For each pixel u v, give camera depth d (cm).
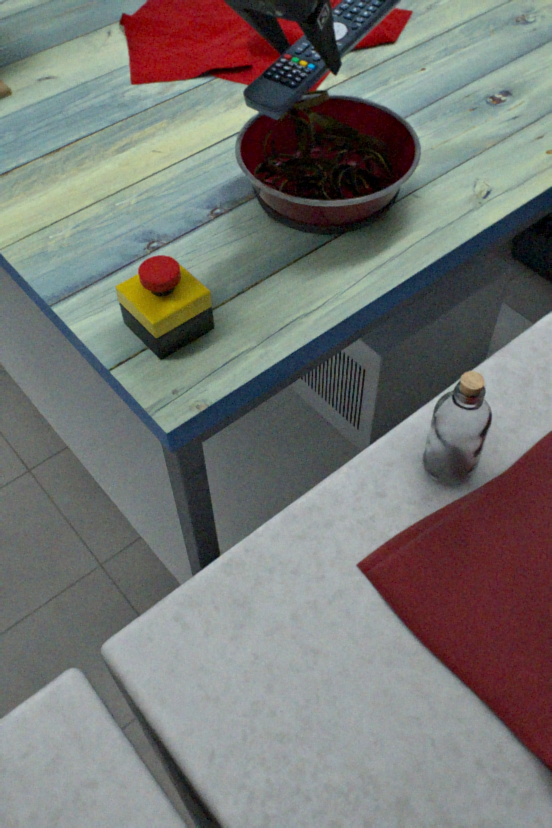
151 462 149.5
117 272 85.1
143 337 77.6
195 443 78.2
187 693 48.3
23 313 174.4
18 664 149.2
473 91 105.4
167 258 74.7
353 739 46.5
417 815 43.9
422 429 60.1
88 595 157.5
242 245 87.4
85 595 157.5
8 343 168.9
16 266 86.0
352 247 86.9
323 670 49.0
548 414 60.7
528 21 116.6
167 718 47.4
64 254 87.1
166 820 44.0
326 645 50.0
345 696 48.0
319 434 152.7
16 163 97.6
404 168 89.8
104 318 80.9
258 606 51.6
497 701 47.4
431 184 93.4
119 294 76.3
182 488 82.7
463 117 101.8
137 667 49.3
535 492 56.2
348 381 138.8
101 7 121.9
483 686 47.9
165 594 157.3
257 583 52.6
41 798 44.8
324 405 151.8
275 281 83.8
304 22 66.5
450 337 139.0
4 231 89.7
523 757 45.7
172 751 46.5
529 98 104.2
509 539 54.0
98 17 119.9
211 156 97.7
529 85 106.1
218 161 97.0
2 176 96.0
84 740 46.7
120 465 149.2
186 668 49.2
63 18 119.9
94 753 46.3
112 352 78.1
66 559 162.5
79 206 92.2
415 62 110.2
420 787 44.8
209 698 48.1
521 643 49.6
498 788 44.7
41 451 179.2
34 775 45.6
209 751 46.2
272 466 148.4
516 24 116.2
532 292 207.3
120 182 94.8
